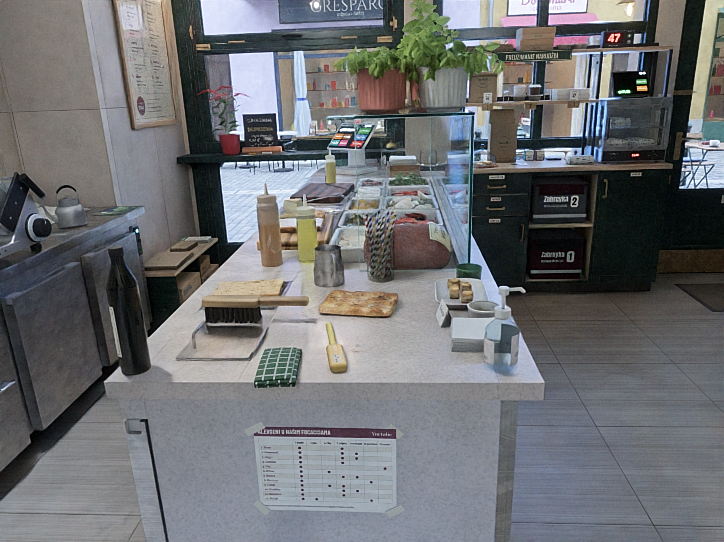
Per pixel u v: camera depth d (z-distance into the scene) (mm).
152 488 1247
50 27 3009
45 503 2152
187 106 4257
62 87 3104
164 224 3960
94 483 2254
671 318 3614
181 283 3647
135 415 1187
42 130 3187
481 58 1625
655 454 2310
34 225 2300
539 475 2210
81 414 2752
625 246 3933
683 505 2027
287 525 1252
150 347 1317
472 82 3933
